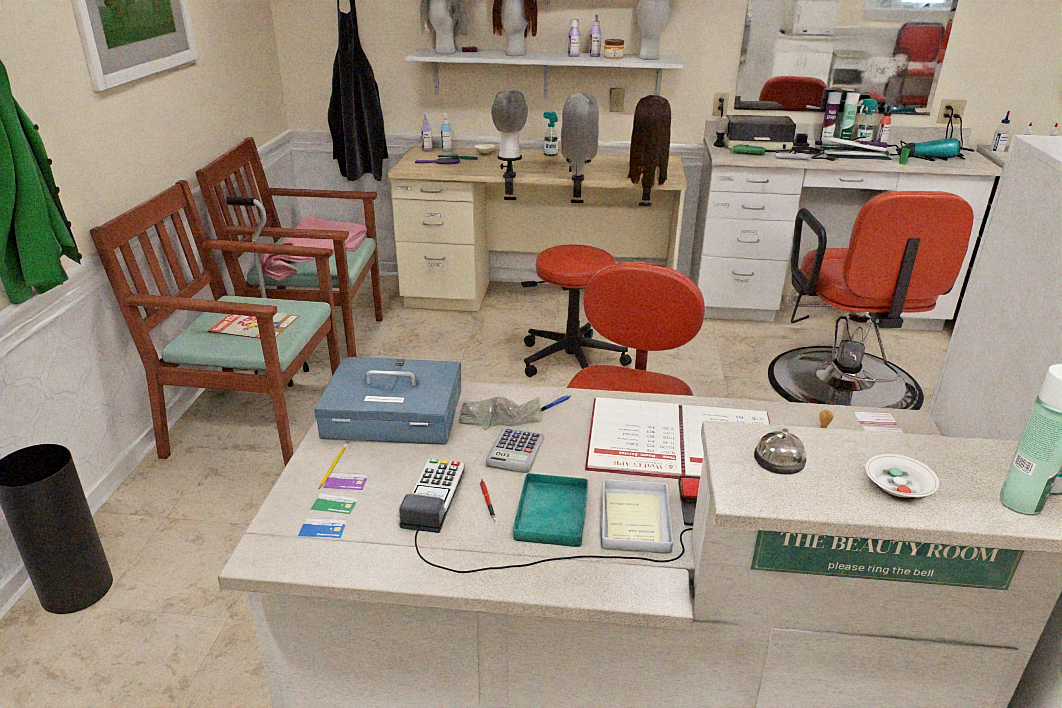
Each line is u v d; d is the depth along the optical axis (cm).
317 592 145.1
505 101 346.8
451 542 154.2
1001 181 177.1
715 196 374.0
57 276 224.3
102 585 239.9
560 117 404.9
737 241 383.6
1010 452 136.2
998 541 118.7
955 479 129.5
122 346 287.1
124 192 283.2
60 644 225.6
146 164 295.6
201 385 283.1
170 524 270.1
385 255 452.6
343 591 144.3
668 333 246.9
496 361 370.9
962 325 192.4
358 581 145.0
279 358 278.3
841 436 139.9
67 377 258.3
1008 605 140.0
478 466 175.5
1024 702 155.9
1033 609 139.8
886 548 136.1
